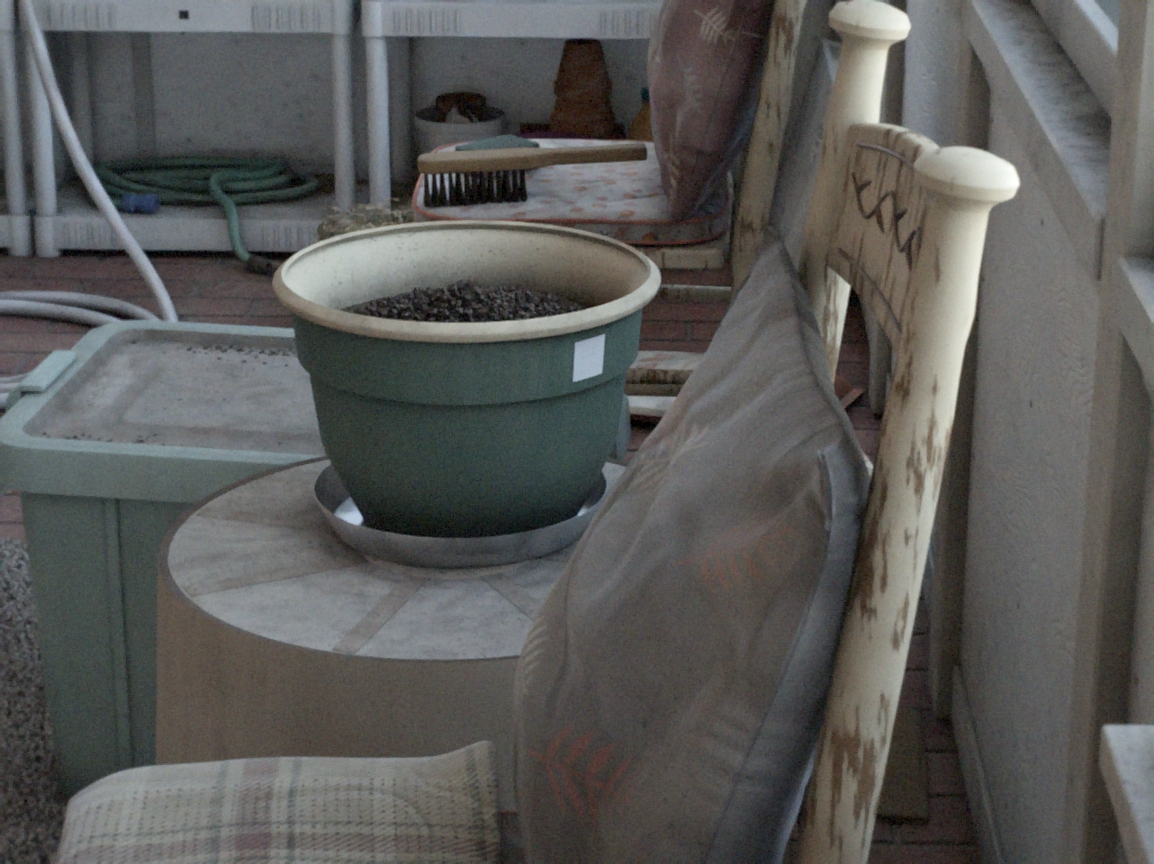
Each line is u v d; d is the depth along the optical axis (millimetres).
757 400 1429
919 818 2752
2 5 4639
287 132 5135
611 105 5092
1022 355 2460
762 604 1279
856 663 1269
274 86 5105
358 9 4718
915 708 3014
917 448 1229
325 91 5105
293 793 1667
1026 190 2447
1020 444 2466
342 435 2168
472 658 2013
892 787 2814
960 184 1178
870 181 1511
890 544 1246
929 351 1214
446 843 1614
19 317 4444
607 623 1380
